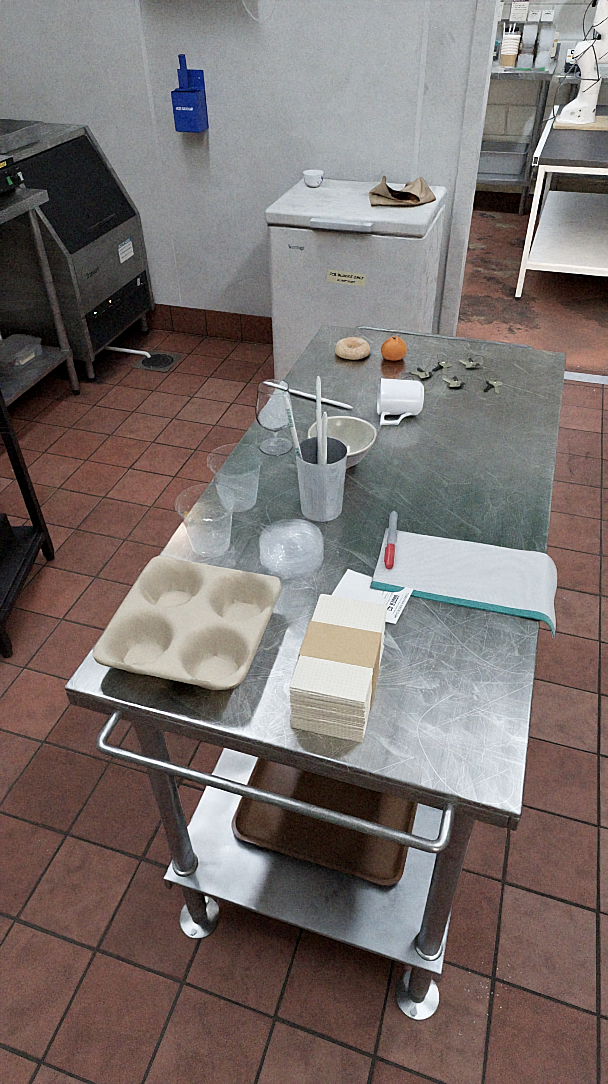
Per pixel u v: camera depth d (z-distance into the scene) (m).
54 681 2.098
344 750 0.881
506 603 1.065
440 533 1.194
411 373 1.626
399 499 1.267
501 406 1.506
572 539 2.538
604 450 2.962
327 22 2.811
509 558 1.138
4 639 2.119
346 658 0.883
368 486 1.299
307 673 0.867
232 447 3.036
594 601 2.305
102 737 0.924
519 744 0.883
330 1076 1.368
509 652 0.995
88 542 2.575
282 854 1.429
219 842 1.451
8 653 2.151
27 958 1.534
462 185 3.006
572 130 4.127
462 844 1.006
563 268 3.970
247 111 3.105
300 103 3.020
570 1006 1.450
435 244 2.942
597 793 1.799
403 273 2.759
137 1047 1.410
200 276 3.671
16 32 3.206
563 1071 1.369
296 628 1.037
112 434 3.132
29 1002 1.472
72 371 3.319
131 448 3.043
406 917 1.335
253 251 3.496
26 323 3.356
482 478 1.311
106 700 0.950
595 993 1.466
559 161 3.652
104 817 1.772
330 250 2.792
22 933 1.572
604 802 1.779
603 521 2.611
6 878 1.664
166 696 0.949
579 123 4.172
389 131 2.980
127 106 3.253
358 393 1.560
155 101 3.200
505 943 1.538
